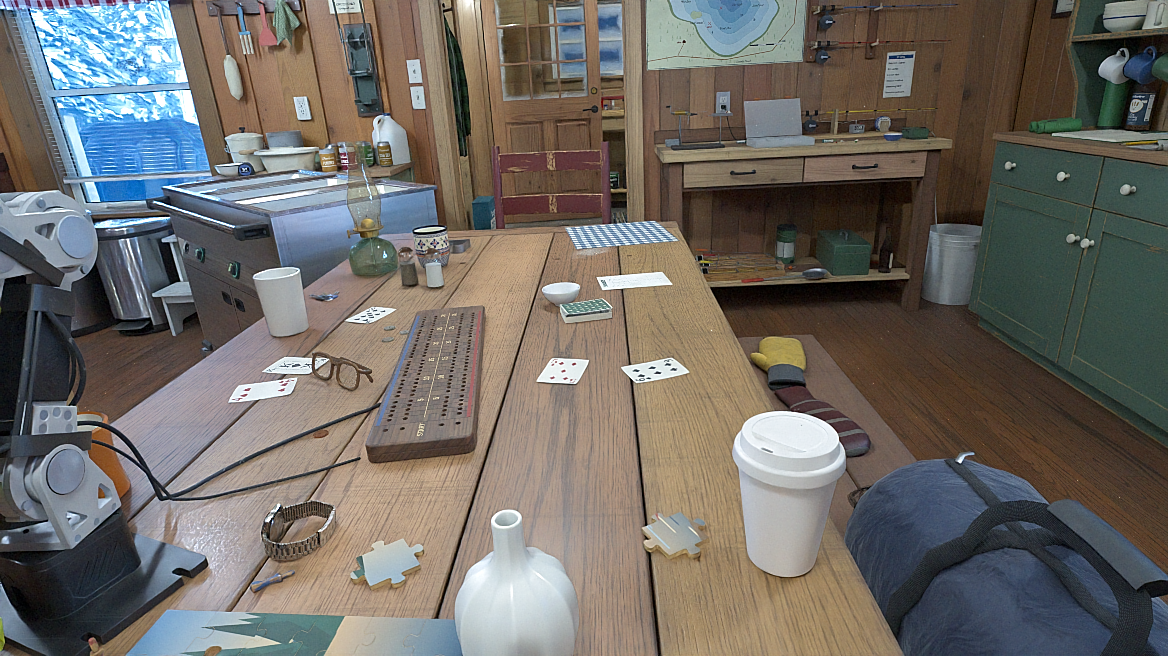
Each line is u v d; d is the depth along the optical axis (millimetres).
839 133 3341
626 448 769
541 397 907
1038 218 2520
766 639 499
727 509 651
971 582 668
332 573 593
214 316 2649
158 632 531
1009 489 781
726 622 516
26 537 544
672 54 3320
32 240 513
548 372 983
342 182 2662
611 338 1101
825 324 3176
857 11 3231
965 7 3212
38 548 539
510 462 754
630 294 1320
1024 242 2611
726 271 3324
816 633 502
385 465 761
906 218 3596
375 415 881
